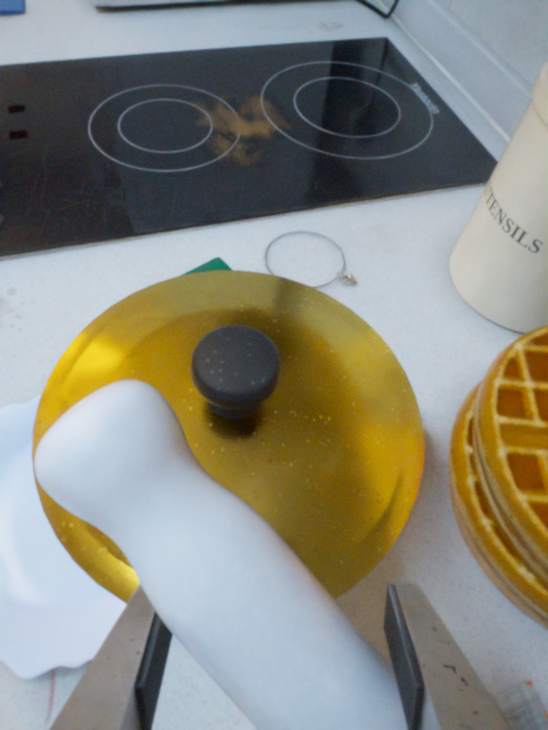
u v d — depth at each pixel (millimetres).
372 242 438
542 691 260
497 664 266
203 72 561
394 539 211
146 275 396
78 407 119
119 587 192
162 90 534
